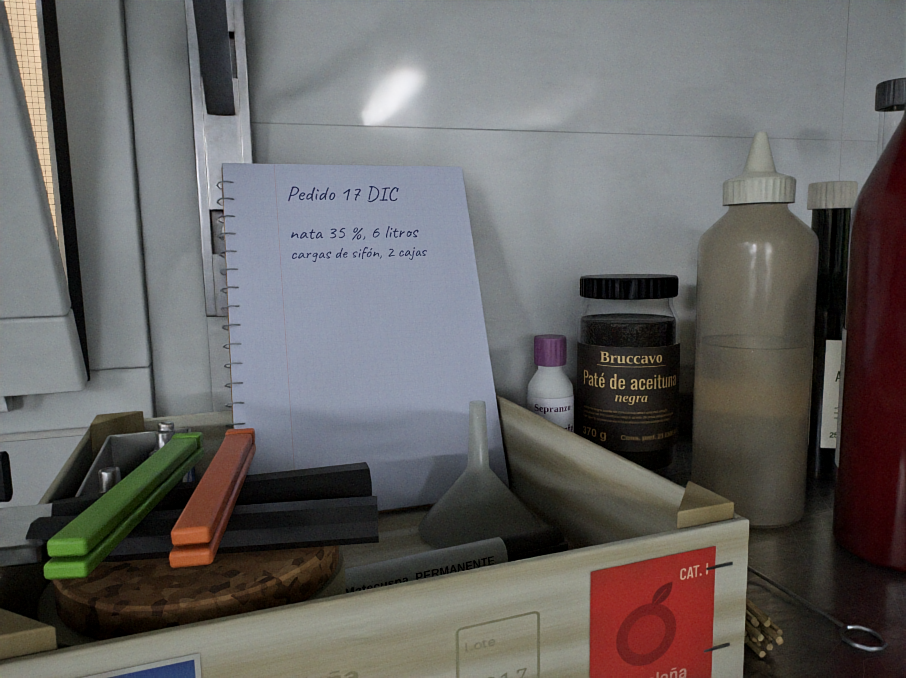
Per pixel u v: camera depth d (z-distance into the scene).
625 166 0.557
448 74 0.508
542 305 0.552
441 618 0.209
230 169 0.451
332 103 0.487
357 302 0.446
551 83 0.531
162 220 0.471
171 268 0.477
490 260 0.535
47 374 0.430
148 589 0.208
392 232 0.467
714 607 0.247
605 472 0.332
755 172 0.387
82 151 0.444
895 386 0.328
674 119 0.565
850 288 0.351
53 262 0.395
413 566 0.321
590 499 0.348
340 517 0.232
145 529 0.225
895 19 0.614
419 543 0.375
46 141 1.955
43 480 0.465
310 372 0.425
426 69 0.503
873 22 0.608
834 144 0.612
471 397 0.447
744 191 0.384
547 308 0.554
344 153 0.494
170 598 0.202
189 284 0.481
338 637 0.198
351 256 0.454
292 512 0.232
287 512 0.232
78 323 0.455
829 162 0.613
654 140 0.562
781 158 0.598
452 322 0.459
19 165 0.364
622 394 0.476
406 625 0.205
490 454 0.438
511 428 0.436
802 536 0.383
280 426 0.411
